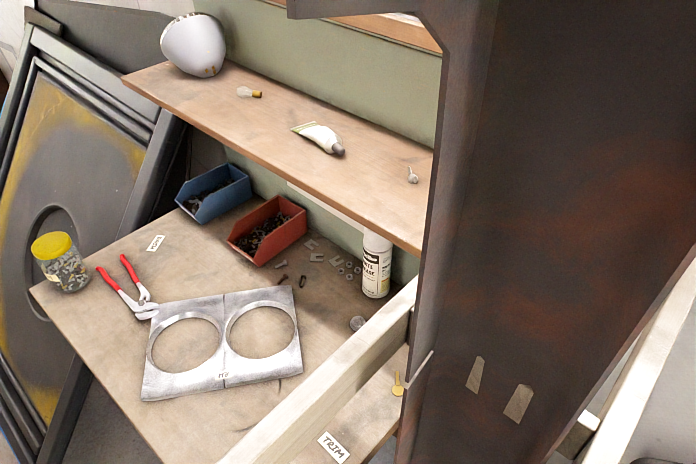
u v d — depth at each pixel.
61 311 1.062
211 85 1.013
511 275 0.388
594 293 0.337
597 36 0.246
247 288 1.110
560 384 0.404
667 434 0.854
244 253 1.147
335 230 1.182
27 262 1.728
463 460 0.618
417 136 0.832
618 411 0.434
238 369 0.940
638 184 0.278
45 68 1.713
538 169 0.317
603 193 0.293
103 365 0.959
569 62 0.264
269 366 0.944
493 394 0.491
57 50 1.642
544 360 0.420
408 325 0.547
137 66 1.470
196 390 0.905
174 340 1.003
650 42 0.228
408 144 0.833
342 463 0.813
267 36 0.973
